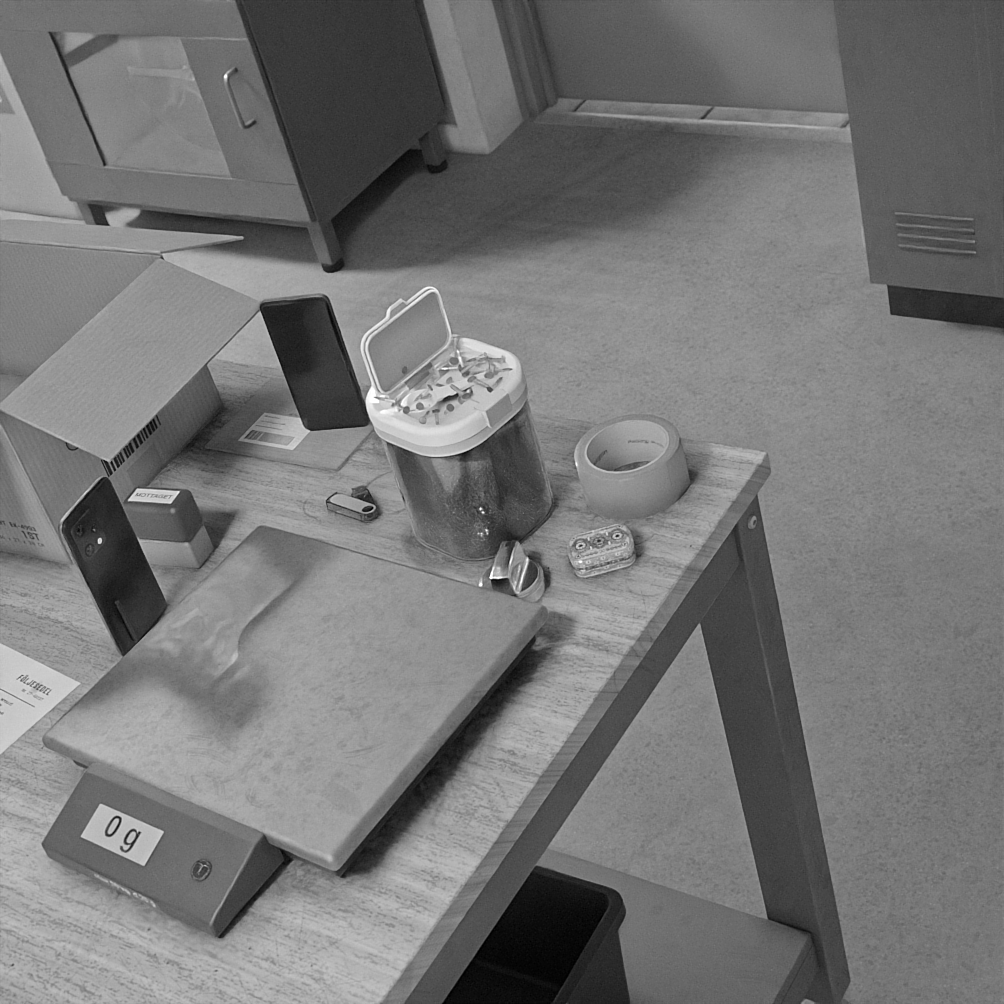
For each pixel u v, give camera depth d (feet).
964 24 9.294
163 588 5.631
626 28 13.637
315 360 5.910
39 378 5.578
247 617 5.168
